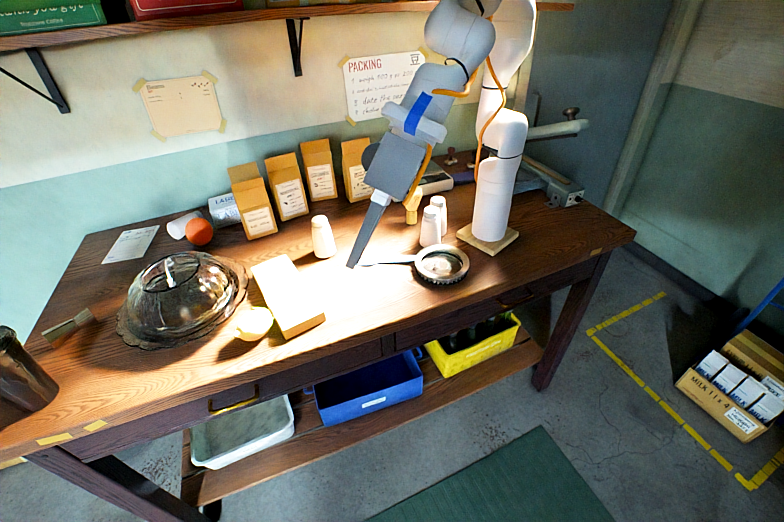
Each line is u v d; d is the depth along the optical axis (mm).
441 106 473
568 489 1185
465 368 1408
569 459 1274
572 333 1267
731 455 1237
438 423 1418
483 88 709
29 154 849
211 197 1136
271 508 1164
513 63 653
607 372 1574
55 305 765
